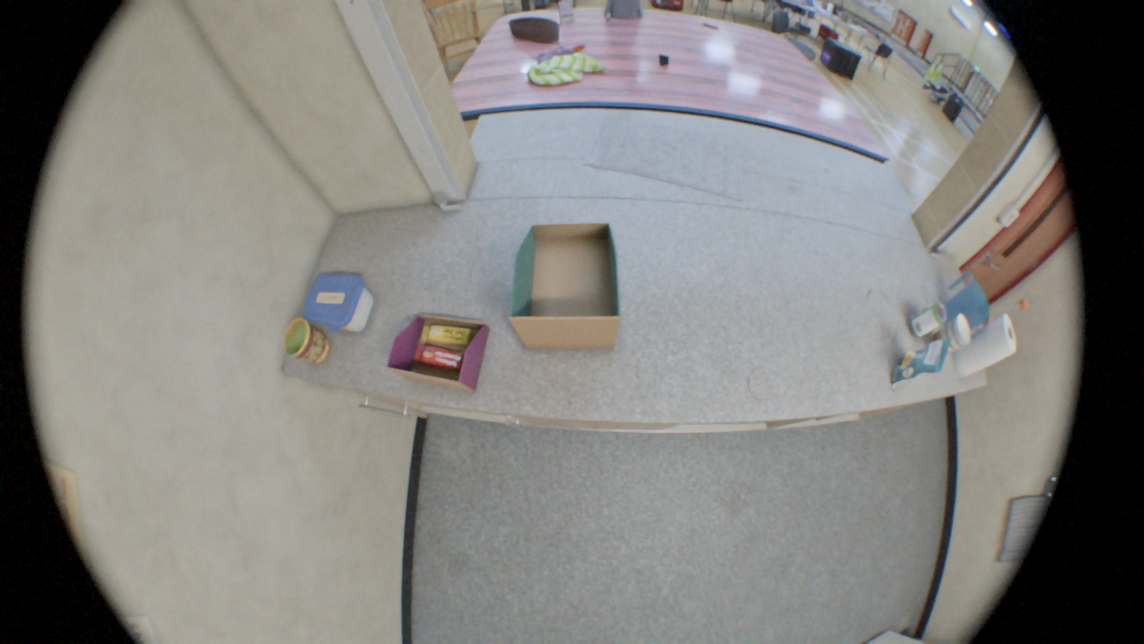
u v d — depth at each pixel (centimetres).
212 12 17.4
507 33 133.6
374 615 81.4
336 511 79.3
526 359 60.7
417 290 69.5
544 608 106.8
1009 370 47.9
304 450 70.9
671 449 131.6
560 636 99.5
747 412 51.9
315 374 63.9
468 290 68.0
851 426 119.2
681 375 56.3
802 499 110.7
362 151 62.3
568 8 124.5
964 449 75.7
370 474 101.1
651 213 71.2
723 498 119.0
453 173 69.9
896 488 96.7
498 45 126.0
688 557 110.1
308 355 59.7
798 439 123.2
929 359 36.7
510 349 61.8
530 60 113.2
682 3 340.8
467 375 54.4
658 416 54.0
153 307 28.7
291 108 47.3
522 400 57.7
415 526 126.7
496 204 76.9
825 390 50.7
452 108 64.0
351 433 93.4
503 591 111.6
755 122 89.4
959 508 61.3
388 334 65.9
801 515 107.4
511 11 391.6
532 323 49.0
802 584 90.8
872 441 112.7
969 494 57.0
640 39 117.5
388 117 54.1
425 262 72.3
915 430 106.4
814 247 63.6
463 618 105.7
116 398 17.8
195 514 30.3
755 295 60.7
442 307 67.0
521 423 132.3
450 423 146.4
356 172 68.6
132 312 23.4
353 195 76.7
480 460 138.3
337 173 68.3
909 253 59.4
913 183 180.3
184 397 35.4
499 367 60.6
